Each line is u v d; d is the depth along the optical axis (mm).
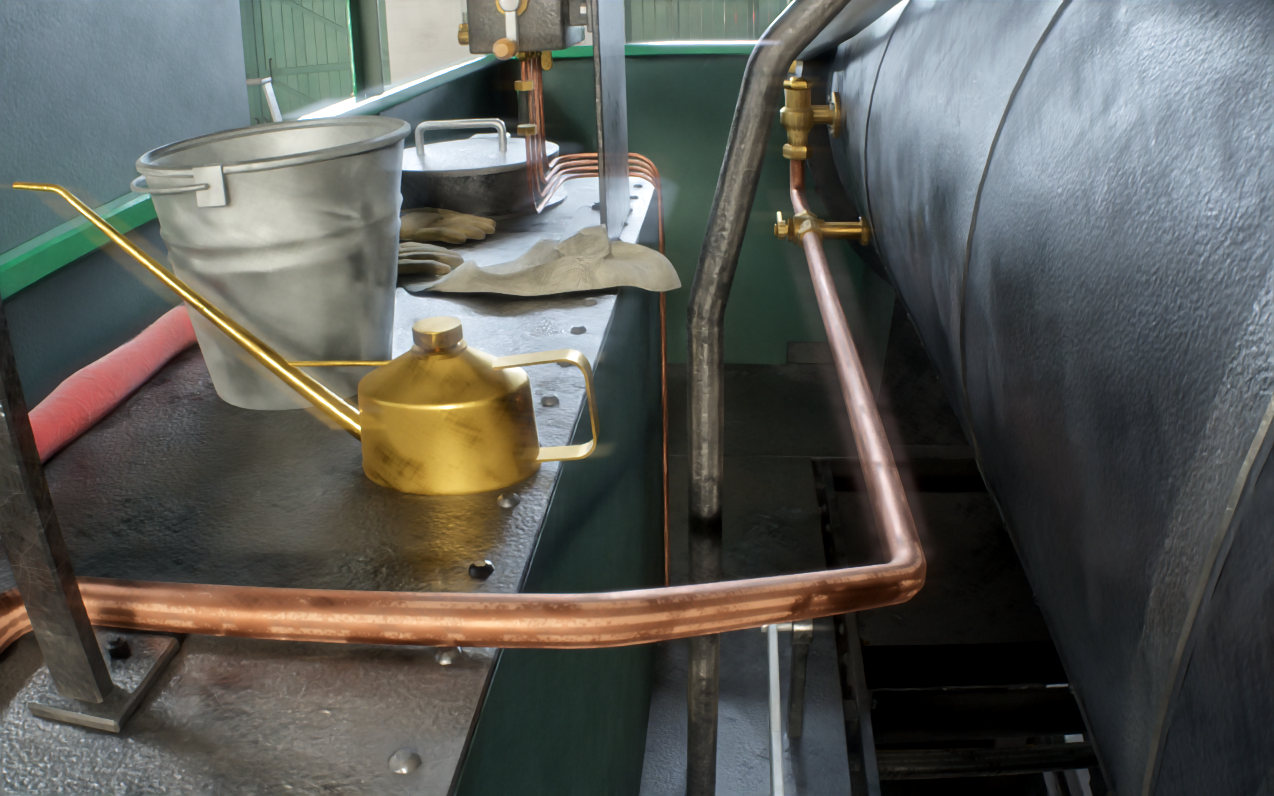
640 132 2631
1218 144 423
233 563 583
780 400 2602
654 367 1538
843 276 2720
